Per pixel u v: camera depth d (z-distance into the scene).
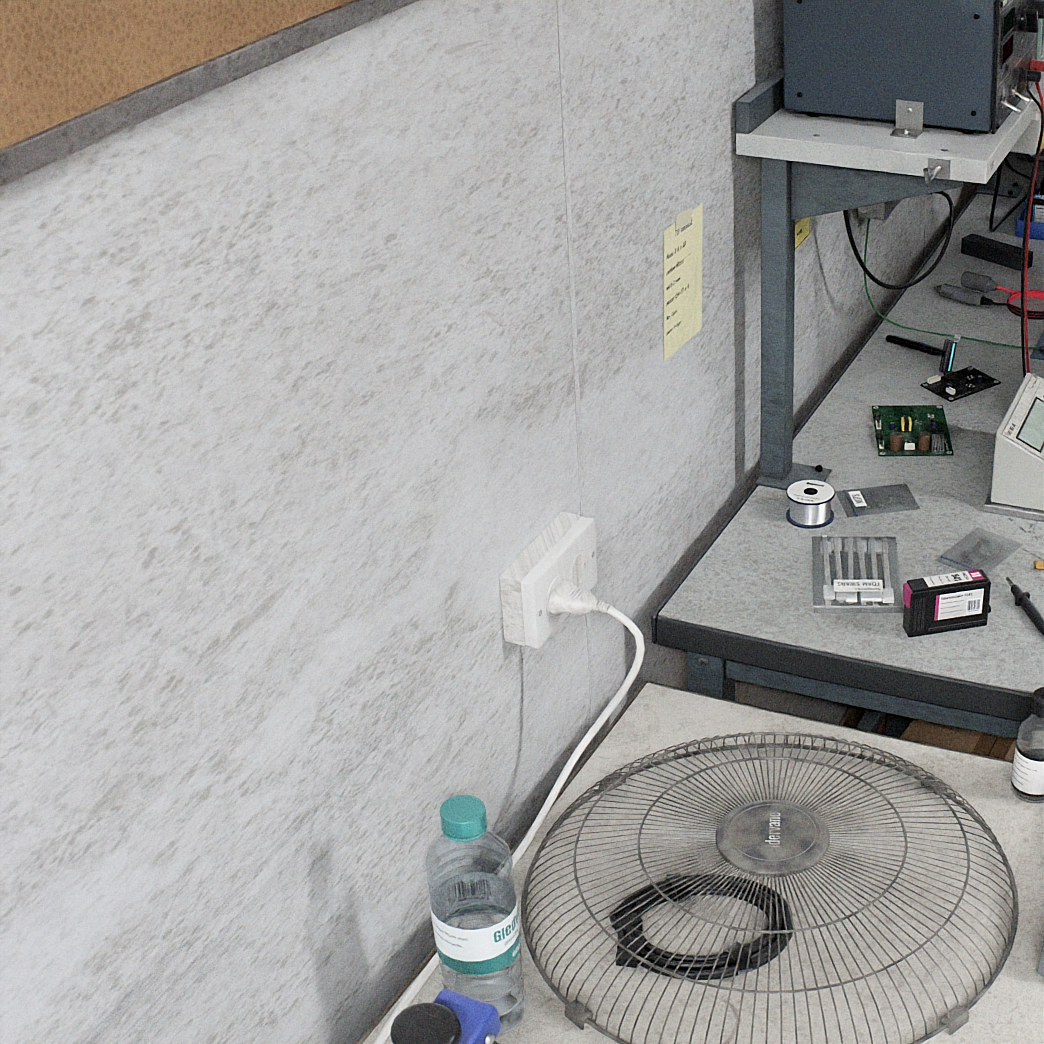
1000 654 1.560
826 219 2.126
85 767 0.927
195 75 0.931
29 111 0.816
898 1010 1.193
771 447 1.890
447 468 1.297
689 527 1.813
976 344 2.228
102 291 0.904
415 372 1.234
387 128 1.156
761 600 1.674
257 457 1.061
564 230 1.434
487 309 1.325
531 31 1.332
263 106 1.021
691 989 1.162
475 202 1.285
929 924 1.283
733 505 1.939
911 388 2.113
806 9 1.758
